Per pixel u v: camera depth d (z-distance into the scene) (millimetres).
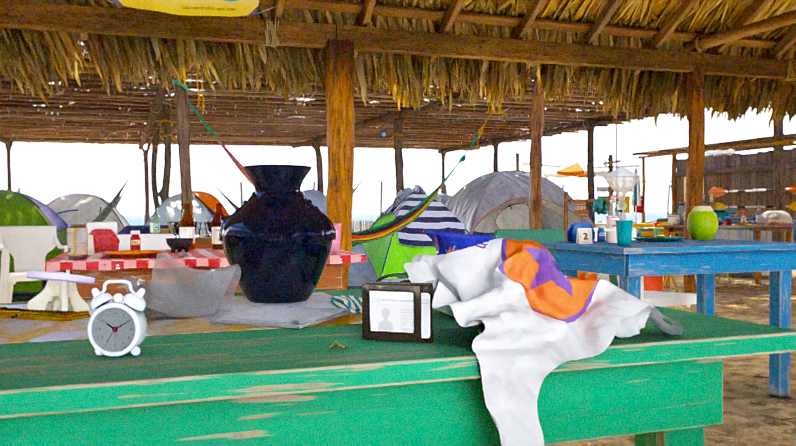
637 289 3380
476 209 11639
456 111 12488
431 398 884
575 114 12969
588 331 893
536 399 849
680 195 14610
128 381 715
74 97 10497
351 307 1198
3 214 8325
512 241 932
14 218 8320
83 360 815
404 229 9248
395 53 6806
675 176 14721
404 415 874
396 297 925
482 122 14288
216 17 5924
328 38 6221
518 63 7497
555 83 7579
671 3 7011
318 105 11729
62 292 1165
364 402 858
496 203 11758
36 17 5503
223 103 11245
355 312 1177
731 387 3919
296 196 1331
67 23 5571
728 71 7548
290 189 1326
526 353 841
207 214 8561
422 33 6488
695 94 7415
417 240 9211
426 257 968
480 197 11810
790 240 8969
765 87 8191
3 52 5806
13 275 6108
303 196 1348
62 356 839
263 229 1264
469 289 919
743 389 3884
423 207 8410
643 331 991
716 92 8137
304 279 1307
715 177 13724
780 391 3659
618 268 3395
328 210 6242
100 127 14119
